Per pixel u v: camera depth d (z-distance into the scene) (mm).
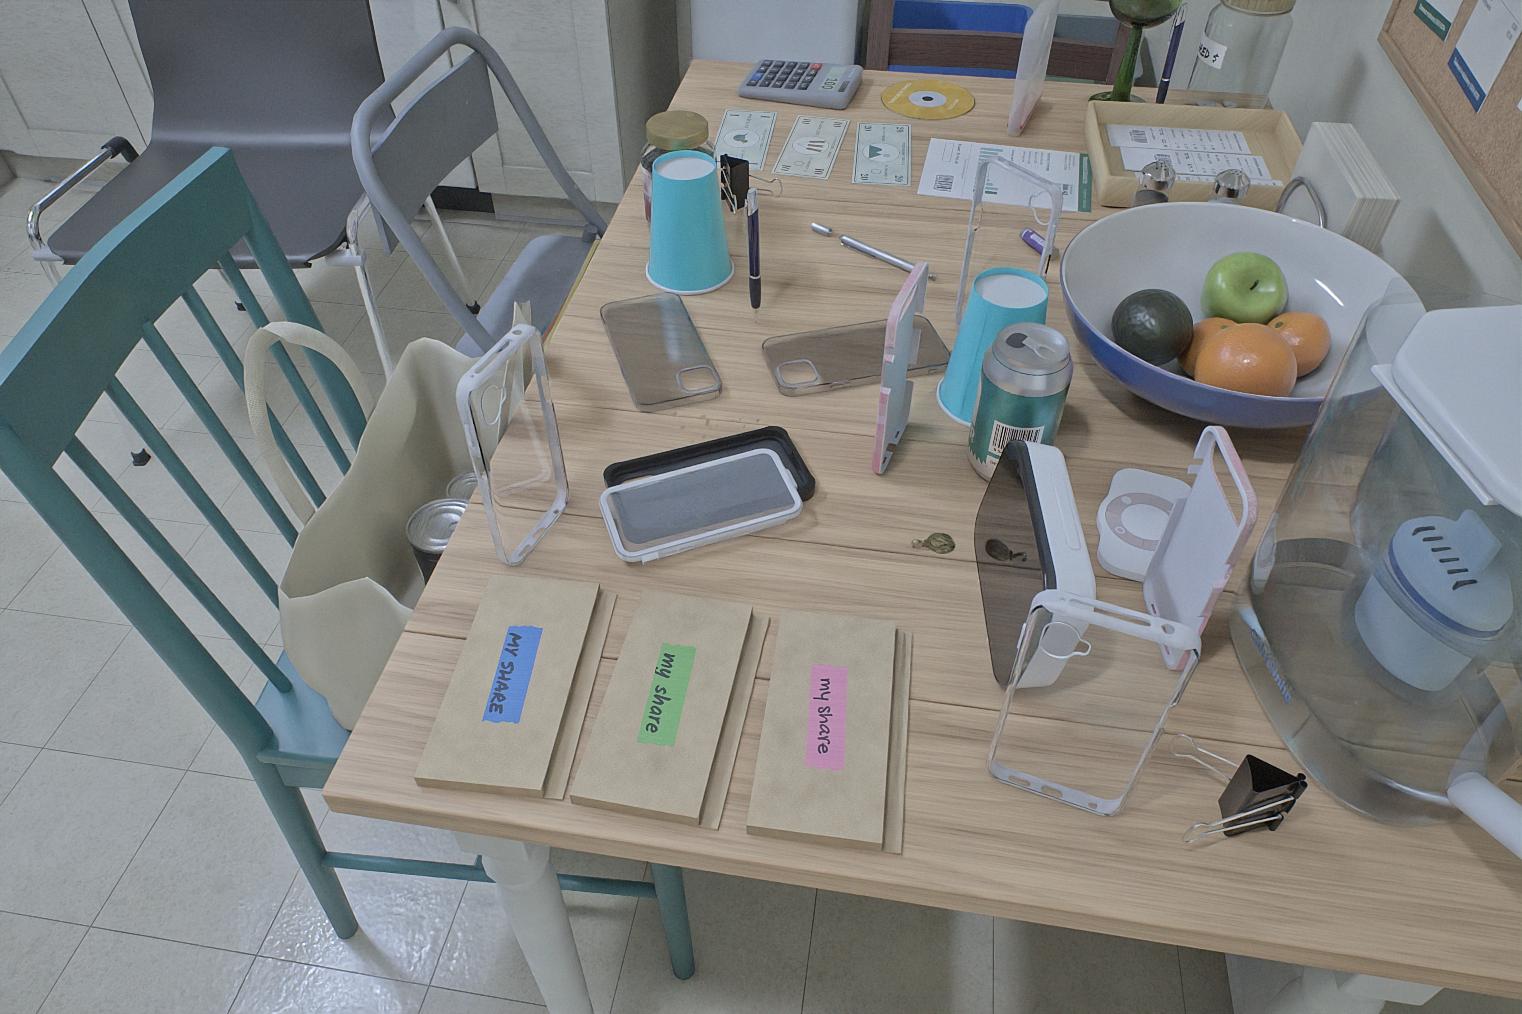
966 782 644
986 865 606
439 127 1425
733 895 1365
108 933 1334
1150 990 1279
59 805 1462
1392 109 1163
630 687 682
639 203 1151
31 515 1866
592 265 1062
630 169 2438
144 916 1350
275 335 894
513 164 2414
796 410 898
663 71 2640
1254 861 607
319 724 1021
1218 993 1276
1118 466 846
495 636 713
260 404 869
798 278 1043
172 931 1336
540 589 742
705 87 1365
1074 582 623
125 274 863
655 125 1033
